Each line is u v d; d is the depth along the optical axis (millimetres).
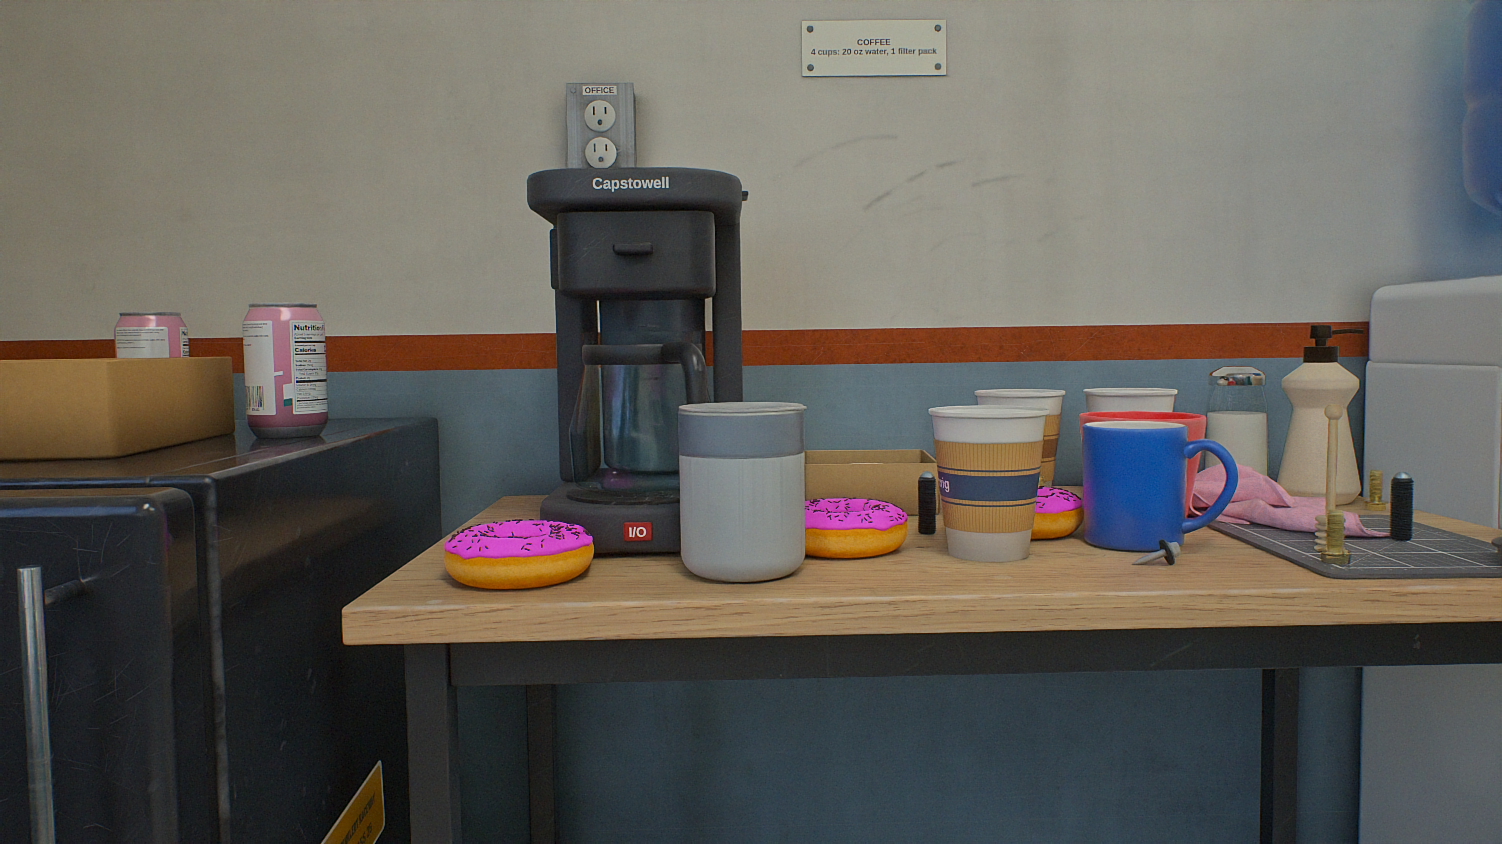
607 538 812
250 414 899
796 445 731
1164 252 1192
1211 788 1232
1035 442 779
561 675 718
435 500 1136
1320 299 1200
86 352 1171
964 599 684
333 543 840
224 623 656
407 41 1158
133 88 1155
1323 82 1185
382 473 962
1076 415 1201
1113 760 1227
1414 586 693
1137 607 687
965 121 1178
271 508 726
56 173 1158
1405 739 1119
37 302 1166
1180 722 1226
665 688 1210
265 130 1161
